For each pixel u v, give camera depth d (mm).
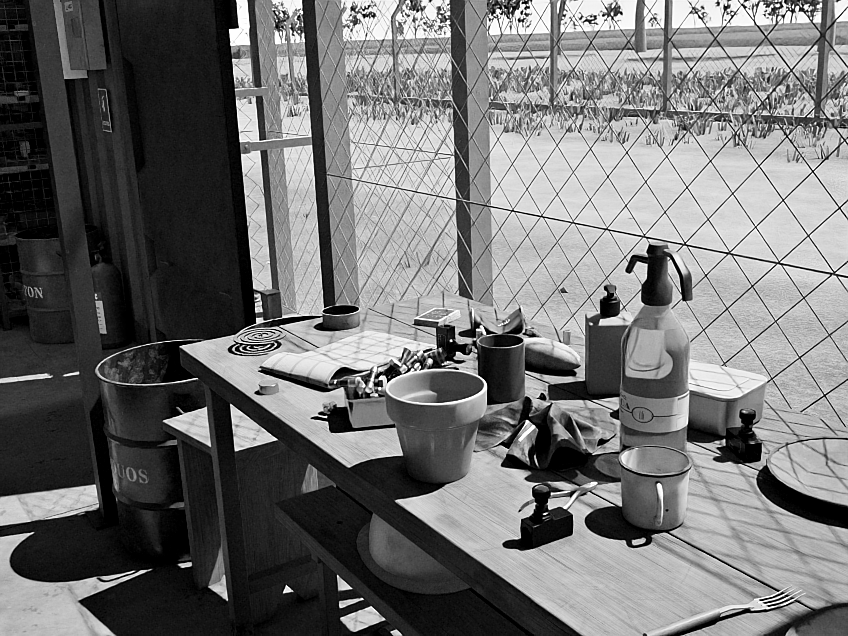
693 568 1093
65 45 4408
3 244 4868
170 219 3675
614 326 1593
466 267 3448
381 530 1680
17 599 2473
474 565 1138
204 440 2253
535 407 1451
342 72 2986
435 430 1281
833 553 1112
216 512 2471
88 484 3119
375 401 1516
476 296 3457
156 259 4051
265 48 4640
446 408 1269
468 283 3456
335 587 1891
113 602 2441
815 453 1343
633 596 1044
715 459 1368
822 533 1157
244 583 2126
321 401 1655
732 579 1068
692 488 1284
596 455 1397
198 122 3319
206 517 2453
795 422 1484
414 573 1634
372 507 1347
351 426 1525
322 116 2983
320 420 1571
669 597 1039
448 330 1829
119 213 4469
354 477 1379
